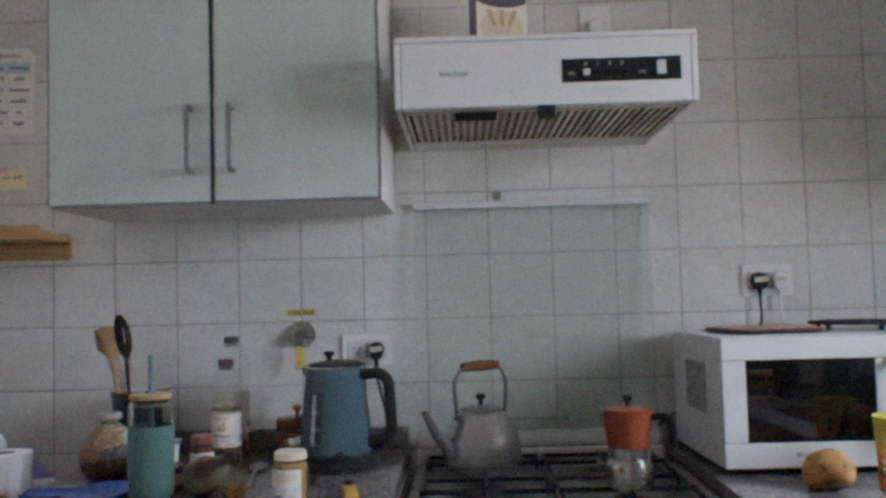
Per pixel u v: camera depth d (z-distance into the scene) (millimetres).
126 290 2019
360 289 2002
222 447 1774
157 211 1800
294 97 1693
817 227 1978
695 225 1986
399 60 1560
